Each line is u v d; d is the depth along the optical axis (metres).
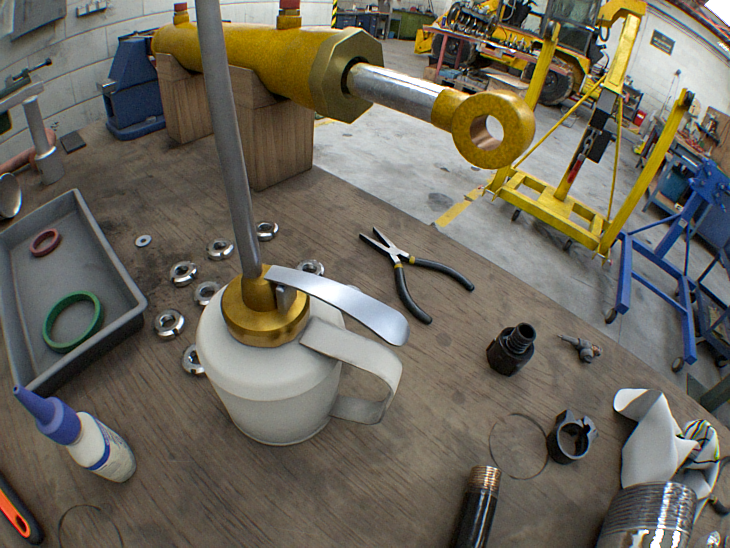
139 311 0.214
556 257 1.877
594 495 0.178
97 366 0.206
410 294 0.298
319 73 0.239
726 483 0.156
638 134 6.140
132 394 0.198
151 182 0.382
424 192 2.179
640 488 0.136
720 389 1.036
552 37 1.270
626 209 1.534
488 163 0.219
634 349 1.423
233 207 0.108
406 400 0.227
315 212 0.368
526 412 0.226
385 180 2.226
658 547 0.093
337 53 0.233
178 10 0.353
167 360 0.222
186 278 0.269
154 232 0.316
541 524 0.166
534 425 0.219
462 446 0.205
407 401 0.226
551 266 1.806
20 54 1.005
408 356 0.253
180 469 0.171
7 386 0.169
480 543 0.143
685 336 1.327
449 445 0.205
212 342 0.143
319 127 2.785
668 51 5.457
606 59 7.022
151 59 1.486
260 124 0.328
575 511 0.171
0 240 0.244
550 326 0.290
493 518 0.171
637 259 2.036
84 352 0.185
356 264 0.317
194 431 0.190
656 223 1.707
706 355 1.432
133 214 0.333
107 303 0.243
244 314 0.136
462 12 4.006
